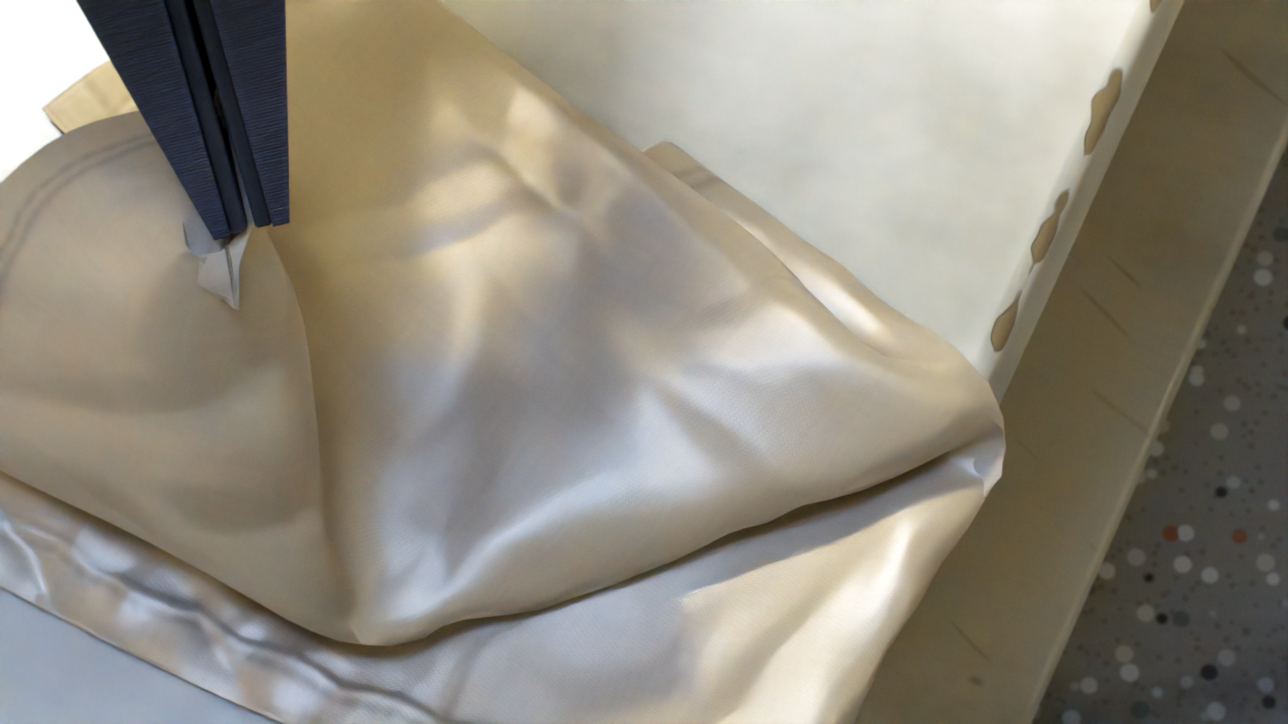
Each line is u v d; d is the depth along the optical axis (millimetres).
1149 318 1088
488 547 476
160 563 488
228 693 482
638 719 475
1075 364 1084
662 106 512
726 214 499
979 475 487
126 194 438
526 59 516
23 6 523
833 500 485
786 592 480
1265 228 1313
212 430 445
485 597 476
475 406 486
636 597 483
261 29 413
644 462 475
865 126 509
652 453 476
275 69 415
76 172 446
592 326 484
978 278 500
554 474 477
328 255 492
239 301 432
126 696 485
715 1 518
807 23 515
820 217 505
